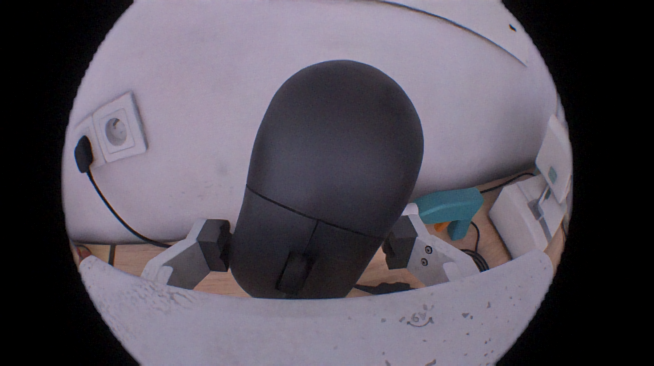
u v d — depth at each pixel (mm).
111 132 204
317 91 73
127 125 198
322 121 72
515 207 307
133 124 201
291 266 77
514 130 396
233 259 86
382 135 74
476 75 278
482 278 52
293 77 78
